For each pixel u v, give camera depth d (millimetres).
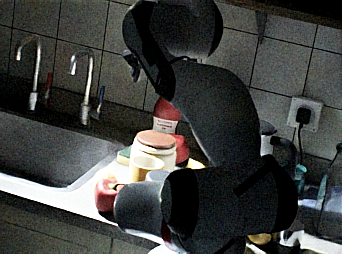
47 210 2133
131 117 2644
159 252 1756
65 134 2597
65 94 2697
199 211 1353
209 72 1465
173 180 1368
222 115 1381
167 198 1367
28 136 2639
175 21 1614
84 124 2626
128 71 2616
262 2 2229
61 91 2699
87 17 2611
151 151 2254
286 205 1382
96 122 2685
